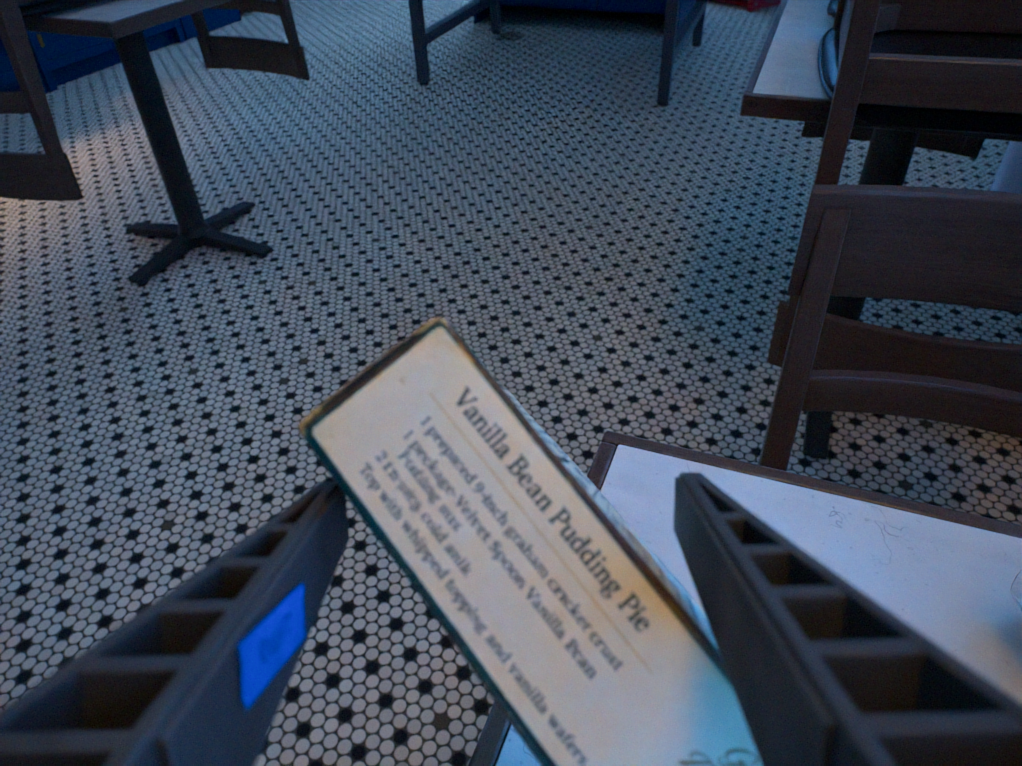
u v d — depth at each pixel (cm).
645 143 286.1
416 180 264.0
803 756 7.6
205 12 440.2
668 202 244.4
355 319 194.1
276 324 193.2
